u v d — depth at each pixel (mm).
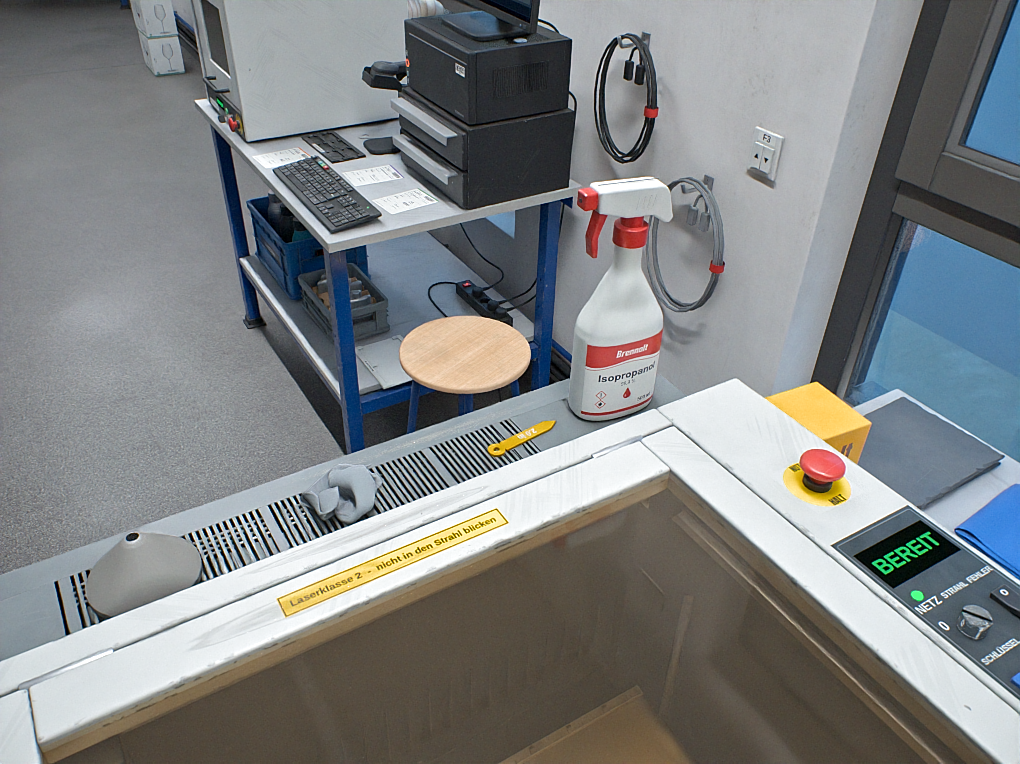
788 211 1857
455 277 3076
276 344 3230
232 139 2617
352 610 664
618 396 894
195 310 3411
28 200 4182
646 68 2028
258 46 2446
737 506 762
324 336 2737
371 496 786
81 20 6895
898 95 1710
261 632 639
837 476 760
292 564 693
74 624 684
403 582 681
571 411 925
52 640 672
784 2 1715
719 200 2027
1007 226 1599
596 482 782
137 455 2700
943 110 1621
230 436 2786
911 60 1667
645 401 921
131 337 3241
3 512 2487
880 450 1459
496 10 2100
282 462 2690
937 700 609
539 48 2127
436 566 695
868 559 714
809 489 781
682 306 2198
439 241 3428
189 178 4462
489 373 2045
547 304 2670
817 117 1724
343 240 2094
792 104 1768
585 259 2592
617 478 787
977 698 612
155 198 4250
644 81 2135
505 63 2099
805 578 696
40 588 712
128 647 626
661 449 823
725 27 1863
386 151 2552
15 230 3922
